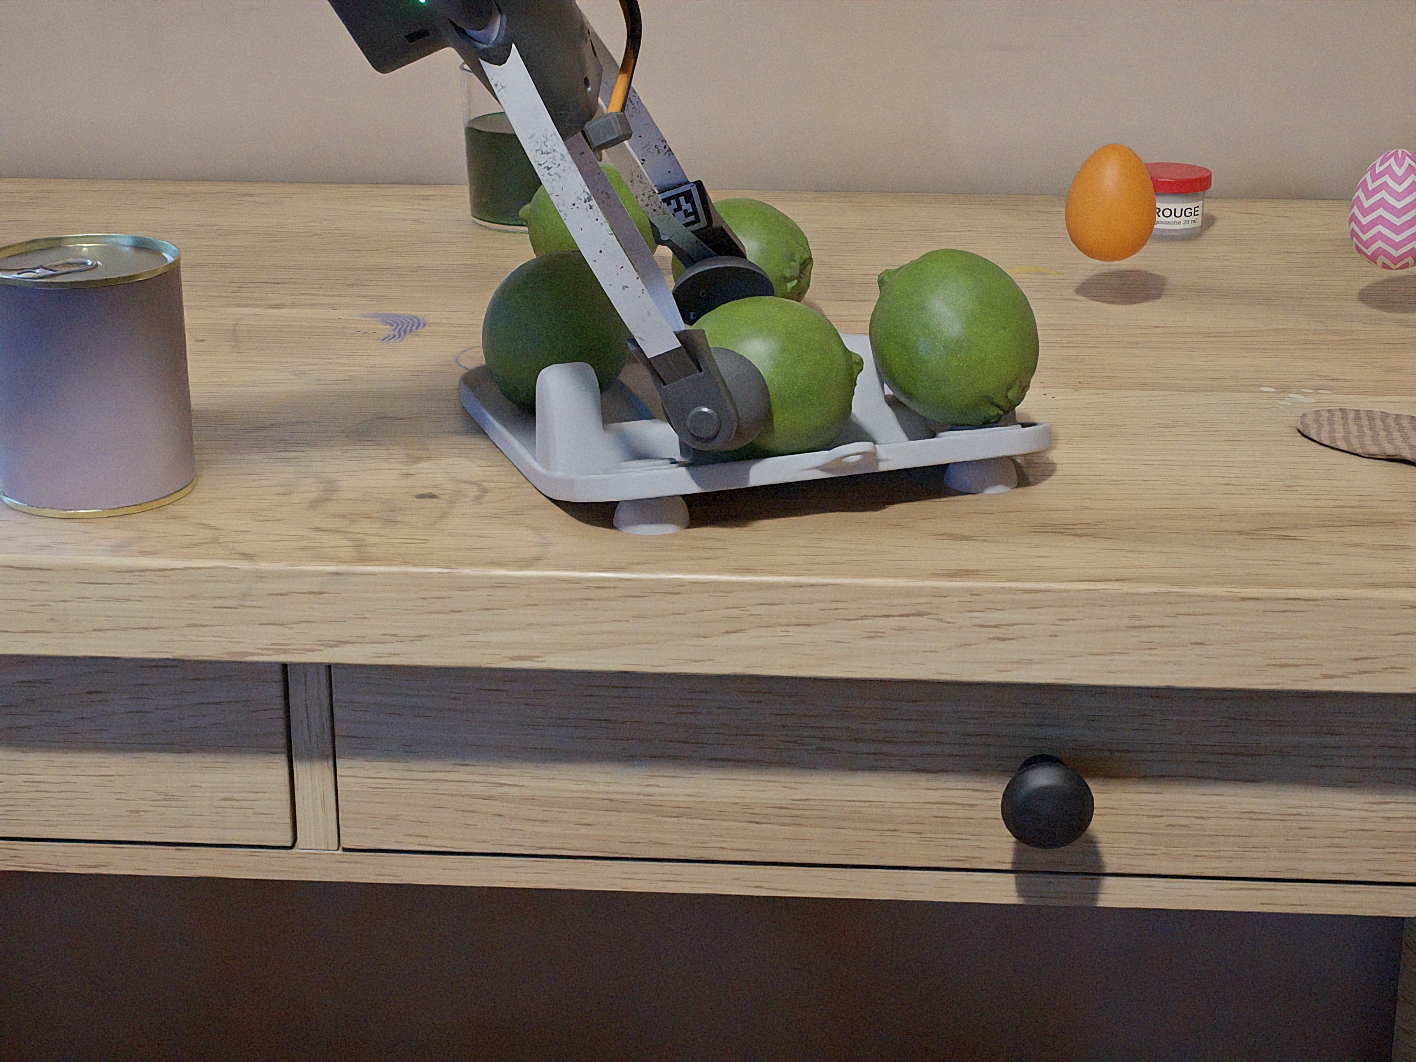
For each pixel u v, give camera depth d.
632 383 1.059
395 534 0.888
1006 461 0.937
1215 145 1.429
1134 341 1.137
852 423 0.948
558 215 1.199
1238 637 0.846
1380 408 1.039
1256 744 0.901
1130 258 1.291
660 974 1.645
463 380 1.039
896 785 0.916
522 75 0.783
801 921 1.625
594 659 0.864
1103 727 0.902
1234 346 1.130
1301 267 1.274
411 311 1.183
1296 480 0.949
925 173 1.445
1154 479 0.949
